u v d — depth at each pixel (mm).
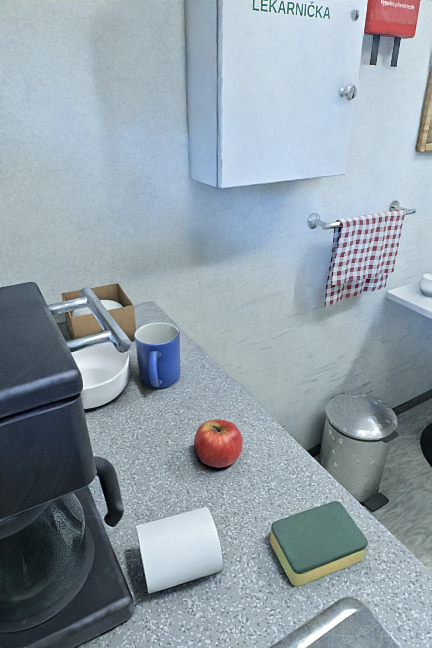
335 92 924
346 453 1486
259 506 547
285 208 1183
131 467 604
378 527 518
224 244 1132
